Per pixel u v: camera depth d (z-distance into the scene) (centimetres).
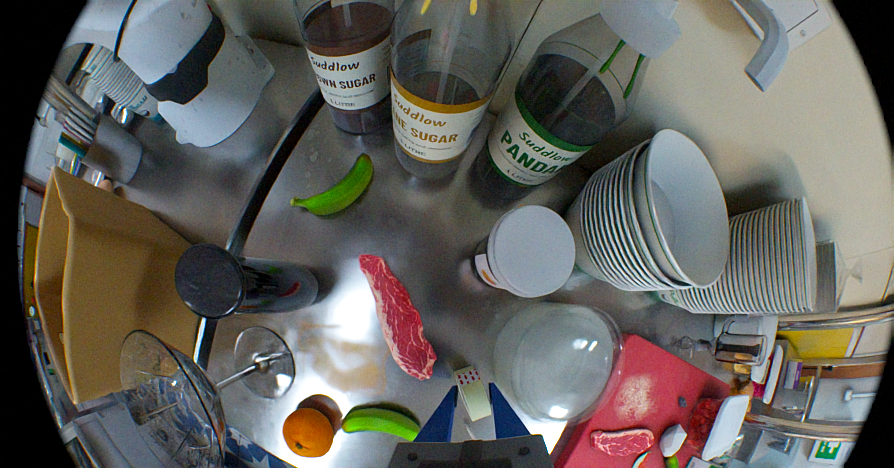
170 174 23.5
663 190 25.0
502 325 29.5
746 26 7.3
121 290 9.8
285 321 25.2
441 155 24.5
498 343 28.7
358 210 28.5
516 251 20.5
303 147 28.2
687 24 11.3
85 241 5.3
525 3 17.5
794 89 7.2
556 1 16.1
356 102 23.5
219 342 22.9
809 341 32.8
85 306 5.1
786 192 15.8
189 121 20.3
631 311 33.1
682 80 16.3
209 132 23.6
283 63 29.0
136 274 11.6
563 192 33.4
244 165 26.4
